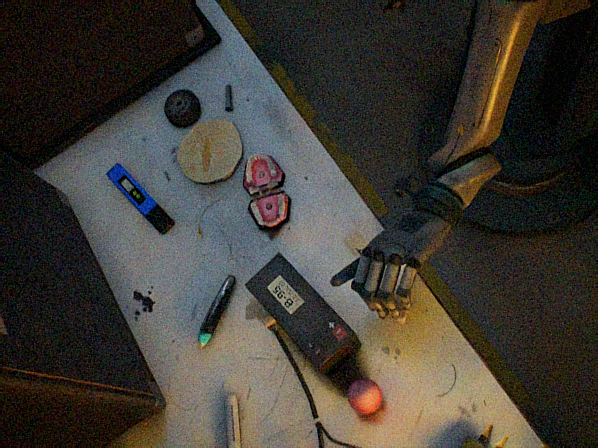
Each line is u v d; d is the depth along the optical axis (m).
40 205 0.865
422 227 0.714
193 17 0.986
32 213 0.817
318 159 0.930
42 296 0.690
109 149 1.023
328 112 1.873
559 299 1.544
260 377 0.839
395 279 0.690
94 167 1.017
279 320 0.762
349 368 0.816
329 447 0.788
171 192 0.968
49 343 0.637
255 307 0.873
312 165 0.929
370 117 1.835
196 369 0.862
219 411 0.835
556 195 1.586
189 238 0.934
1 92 0.902
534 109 1.561
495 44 0.635
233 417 0.812
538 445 0.737
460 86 0.702
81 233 0.962
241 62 1.023
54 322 0.678
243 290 0.886
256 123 0.976
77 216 0.992
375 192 1.751
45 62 0.901
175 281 0.915
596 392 1.456
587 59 1.236
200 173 0.957
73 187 1.013
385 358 0.810
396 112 1.821
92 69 0.960
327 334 0.743
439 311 0.815
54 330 0.666
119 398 0.723
